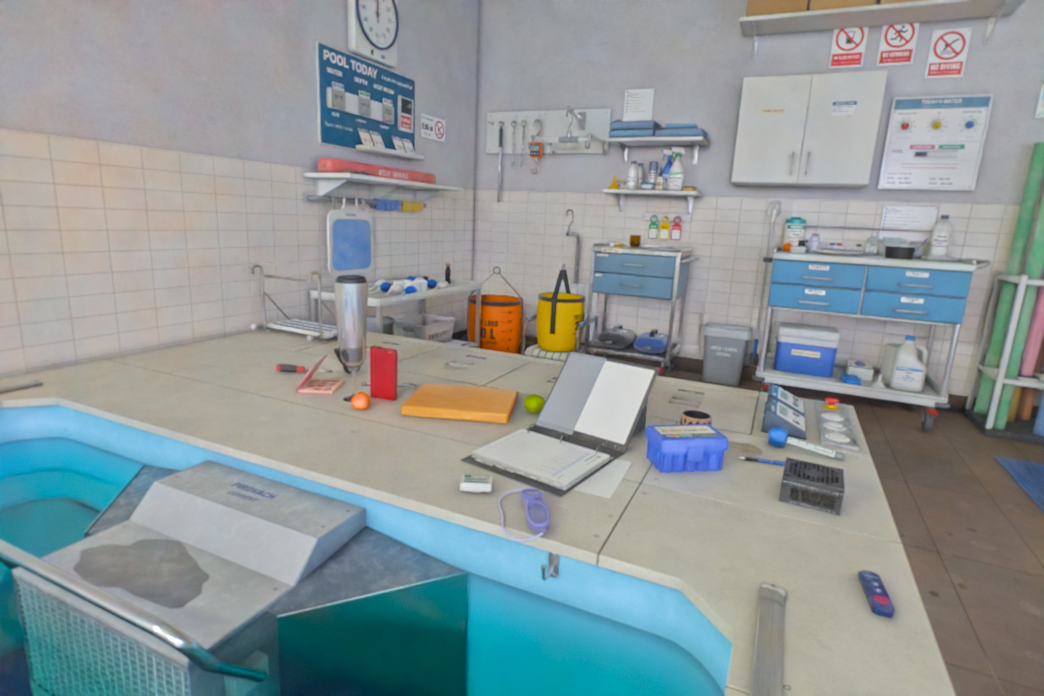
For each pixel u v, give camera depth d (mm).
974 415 3269
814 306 3175
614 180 3880
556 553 1098
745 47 3592
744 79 3386
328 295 3032
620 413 1598
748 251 3793
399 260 3789
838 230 3555
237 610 1050
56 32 1925
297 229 2973
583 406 1660
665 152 3830
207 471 1439
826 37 3407
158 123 2267
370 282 3553
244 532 1225
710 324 3932
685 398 2048
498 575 1180
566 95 4117
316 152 3024
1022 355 3044
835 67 3410
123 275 2220
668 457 1412
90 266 2110
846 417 1882
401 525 1268
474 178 4534
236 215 2635
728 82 3667
